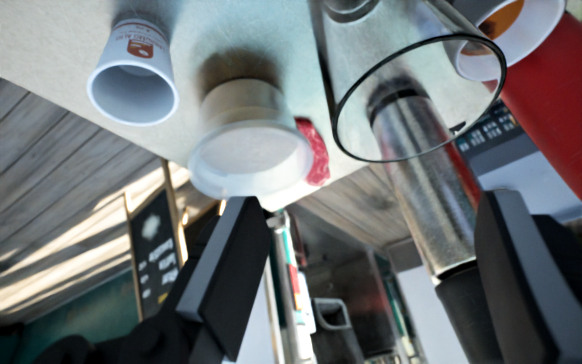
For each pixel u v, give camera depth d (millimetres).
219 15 273
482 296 254
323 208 2505
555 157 281
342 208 2558
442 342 2779
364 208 2619
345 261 3596
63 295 3052
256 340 1694
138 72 291
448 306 277
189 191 2026
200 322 72
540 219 72
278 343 1643
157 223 1652
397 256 3238
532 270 60
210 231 93
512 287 62
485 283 80
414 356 2898
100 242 2357
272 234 2042
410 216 319
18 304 3038
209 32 283
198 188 2016
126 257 2623
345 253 3391
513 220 69
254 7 272
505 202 73
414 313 2969
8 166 1602
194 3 262
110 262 2650
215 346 76
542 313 54
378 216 2785
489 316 248
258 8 273
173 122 360
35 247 2265
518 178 636
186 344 66
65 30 262
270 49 306
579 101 267
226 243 82
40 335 3197
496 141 908
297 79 340
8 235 2089
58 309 3196
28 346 3237
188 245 1875
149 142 378
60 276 2708
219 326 74
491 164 552
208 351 73
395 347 3047
